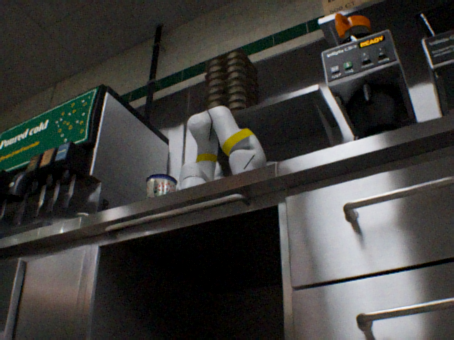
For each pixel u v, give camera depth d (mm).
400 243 854
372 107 1359
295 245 966
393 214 889
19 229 1610
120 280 1361
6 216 2115
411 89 1916
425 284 794
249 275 1634
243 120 1991
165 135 2563
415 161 955
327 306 868
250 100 2120
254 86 2238
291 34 2448
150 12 2933
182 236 1336
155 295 1494
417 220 858
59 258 1371
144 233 1246
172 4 2875
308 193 1010
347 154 979
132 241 1279
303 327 871
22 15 2919
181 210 1142
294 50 2379
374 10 1876
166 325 1502
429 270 802
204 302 1753
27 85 3524
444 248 806
